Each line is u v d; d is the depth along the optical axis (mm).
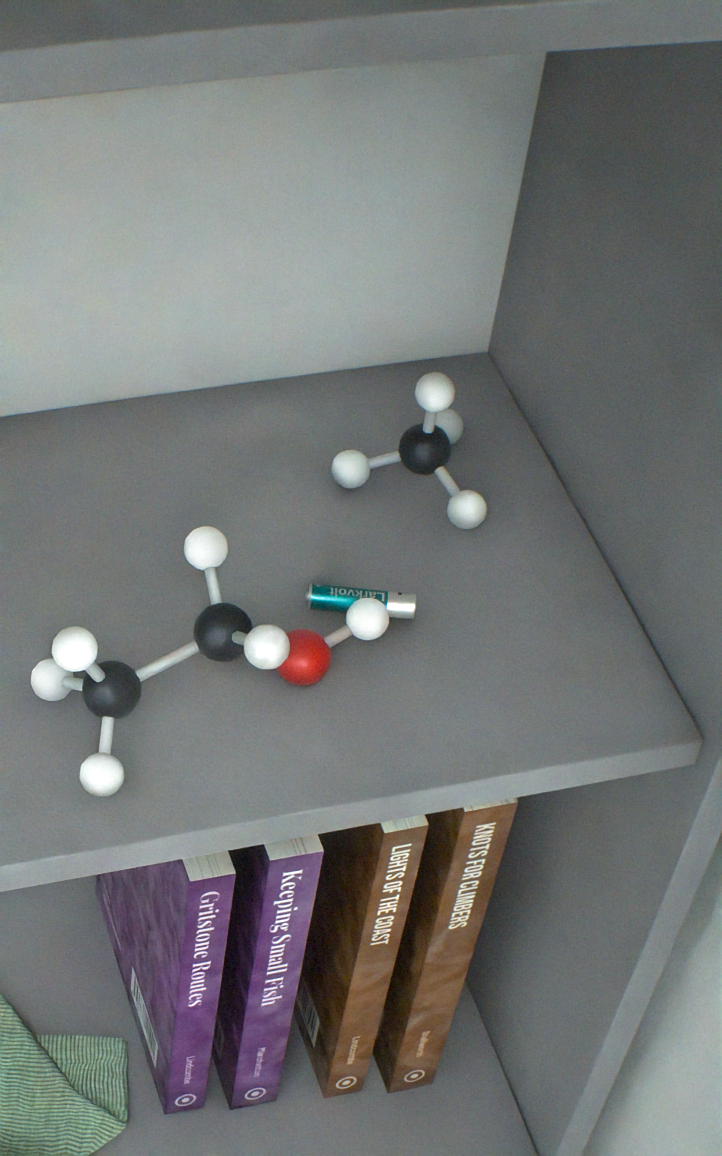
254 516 899
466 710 834
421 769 815
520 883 1060
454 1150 1099
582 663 851
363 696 837
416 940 1025
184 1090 1092
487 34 540
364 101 846
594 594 876
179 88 821
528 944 1064
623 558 873
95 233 869
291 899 966
